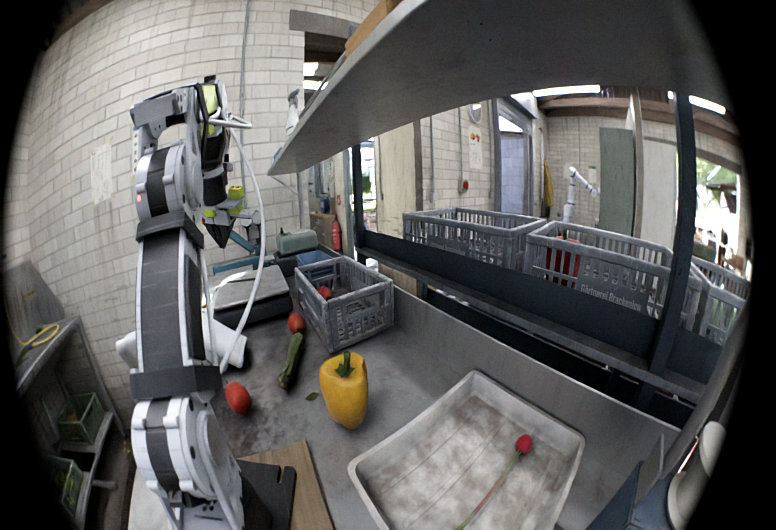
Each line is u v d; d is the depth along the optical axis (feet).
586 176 11.293
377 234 2.712
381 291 2.050
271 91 3.920
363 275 2.309
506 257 1.451
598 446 0.555
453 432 1.011
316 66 8.881
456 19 0.425
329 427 1.108
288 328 2.066
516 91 0.788
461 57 0.611
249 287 2.237
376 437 1.049
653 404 0.793
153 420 0.309
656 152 3.553
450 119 6.923
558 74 0.538
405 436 0.954
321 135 1.650
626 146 4.494
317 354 1.716
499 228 1.478
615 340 0.713
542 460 0.713
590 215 11.505
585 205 11.760
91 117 1.460
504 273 1.366
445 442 0.969
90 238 1.936
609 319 0.752
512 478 0.698
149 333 0.431
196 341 0.531
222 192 1.303
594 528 0.223
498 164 8.678
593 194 8.460
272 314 2.137
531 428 0.886
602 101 7.662
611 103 7.137
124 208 2.477
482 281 1.534
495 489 0.679
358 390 1.001
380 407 1.236
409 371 1.504
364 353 1.719
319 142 1.887
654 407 0.772
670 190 3.216
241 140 3.729
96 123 1.606
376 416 1.177
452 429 1.029
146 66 2.139
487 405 1.127
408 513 0.671
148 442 0.269
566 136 12.047
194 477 0.306
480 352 1.244
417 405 1.227
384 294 1.888
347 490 0.783
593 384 1.526
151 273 0.484
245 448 0.906
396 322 2.026
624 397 1.152
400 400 1.275
